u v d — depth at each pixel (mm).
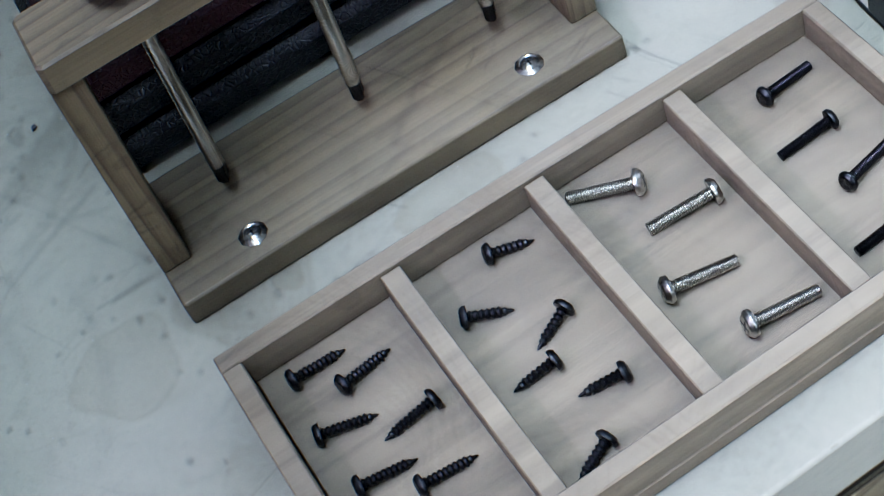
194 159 584
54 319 556
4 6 670
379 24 638
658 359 517
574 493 473
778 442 504
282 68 614
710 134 560
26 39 474
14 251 579
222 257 553
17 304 562
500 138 594
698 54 582
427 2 644
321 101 597
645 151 574
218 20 584
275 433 493
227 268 550
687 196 559
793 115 579
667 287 524
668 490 496
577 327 528
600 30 608
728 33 618
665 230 550
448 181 583
